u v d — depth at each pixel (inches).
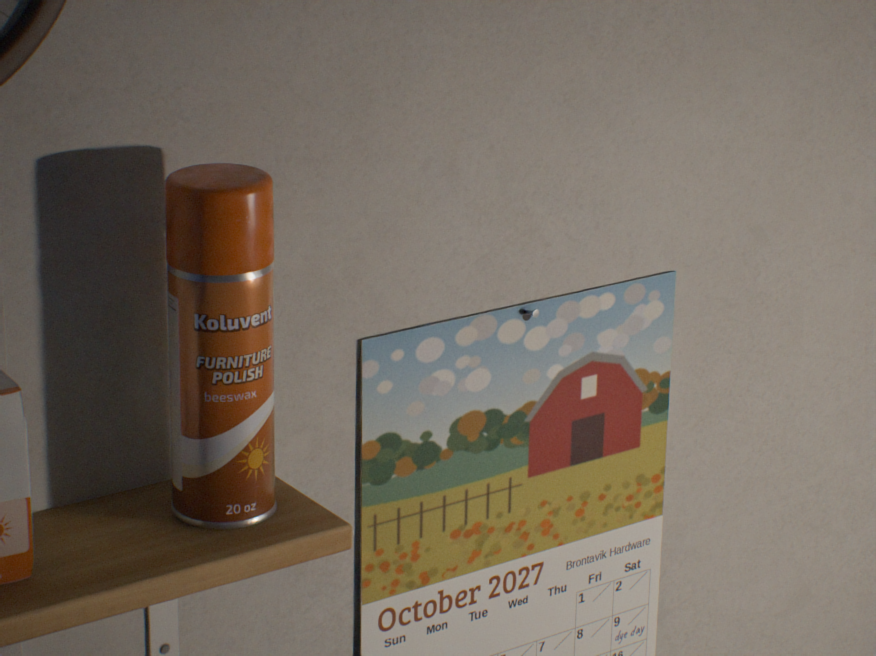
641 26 60.19
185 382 51.32
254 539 51.81
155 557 50.76
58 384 52.43
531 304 60.50
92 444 53.48
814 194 66.24
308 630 59.28
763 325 66.55
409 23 55.52
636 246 62.45
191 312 50.62
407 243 57.51
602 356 62.66
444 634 62.02
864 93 66.29
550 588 64.03
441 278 58.53
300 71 53.98
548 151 59.48
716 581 68.63
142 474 54.61
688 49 61.47
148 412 54.19
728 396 66.53
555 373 61.76
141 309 53.22
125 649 55.83
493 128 58.12
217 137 53.10
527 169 59.22
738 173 64.05
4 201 50.18
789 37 63.71
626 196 61.67
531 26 57.90
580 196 60.64
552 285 60.97
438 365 59.13
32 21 47.45
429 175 57.30
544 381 61.59
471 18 56.64
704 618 68.80
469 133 57.69
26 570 49.41
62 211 51.15
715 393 66.14
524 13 57.63
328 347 56.94
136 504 53.55
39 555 50.71
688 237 63.58
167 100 51.98
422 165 57.07
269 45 53.23
